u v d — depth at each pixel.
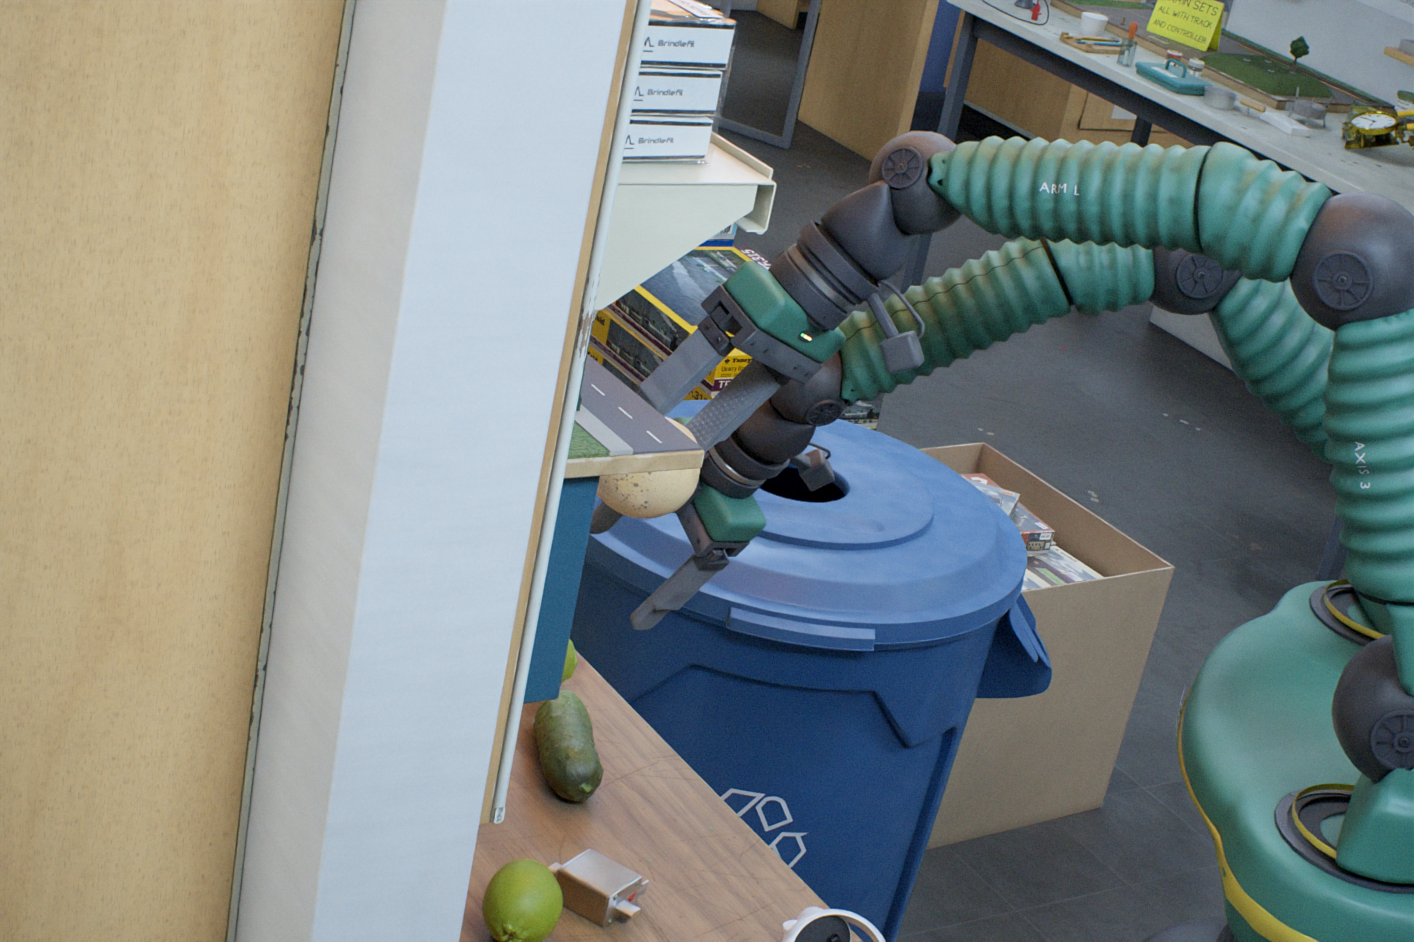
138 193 1.180
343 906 1.333
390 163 1.174
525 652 1.347
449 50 1.124
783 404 1.837
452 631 1.285
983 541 2.767
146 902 1.384
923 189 1.589
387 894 1.346
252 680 1.353
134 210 1.183
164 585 1.293
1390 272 1.445
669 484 1.648
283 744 1.343
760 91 7.594
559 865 1.803
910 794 2.805
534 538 1.312
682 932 1.781
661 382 1.626
